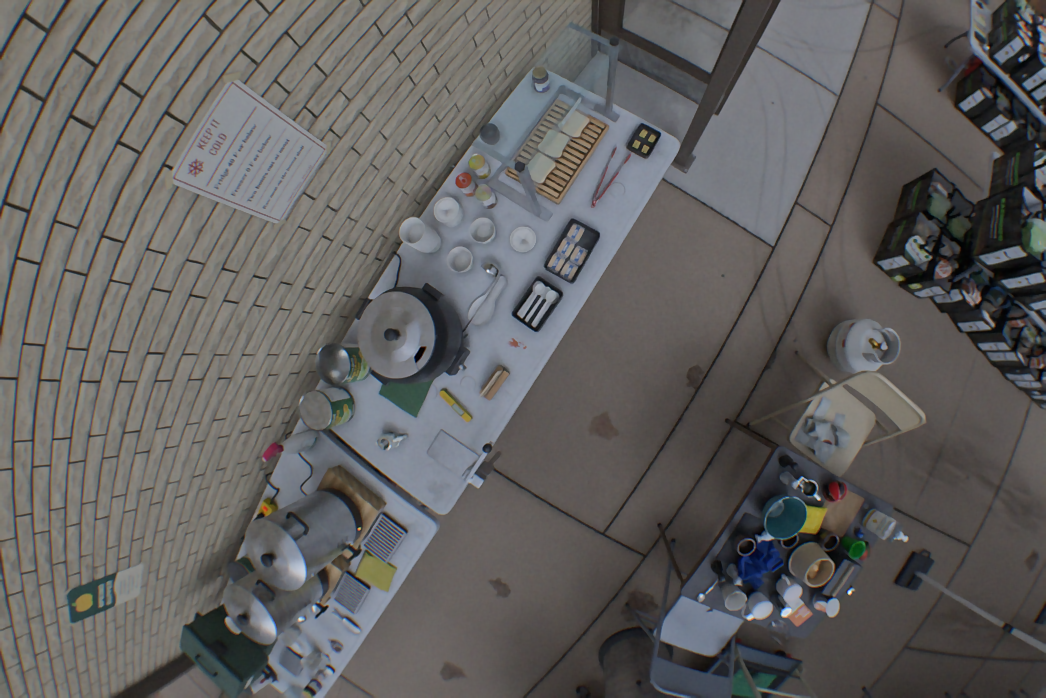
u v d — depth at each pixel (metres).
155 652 0.780
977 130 2.547
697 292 2.320
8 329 0.299
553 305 1.573
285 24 0.737
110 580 0.582
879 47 2.680
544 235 1.630
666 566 2.009
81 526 0.495
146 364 0.743
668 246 2.373
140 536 0.773
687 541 2.039
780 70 2.613
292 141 0.957
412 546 1.386
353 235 1.452
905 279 2.255
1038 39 1.653
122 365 0.659
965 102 2.461
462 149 1.868
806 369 2.223
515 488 2.115
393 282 1.599
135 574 0.727
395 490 1.452
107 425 0.625
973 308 1.952
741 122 2.528
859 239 2.372
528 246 1.615
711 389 2.214
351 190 1.320
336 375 1.461
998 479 1.996
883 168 2.469
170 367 0.835
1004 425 2.081
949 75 2.649
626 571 2.007
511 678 1.838
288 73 0.827
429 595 1.966
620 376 2.235
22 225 0.311
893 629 1.805
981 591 1.785
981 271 1.917
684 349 2.260
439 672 1.835
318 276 1.368
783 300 2.305
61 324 0.450
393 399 1.498
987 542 1.888
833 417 1.755
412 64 1.232
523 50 1.819
